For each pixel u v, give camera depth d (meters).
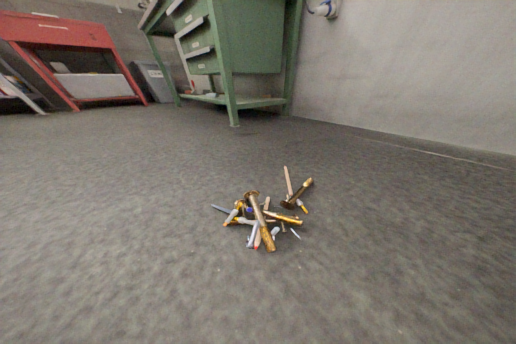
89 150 0.700
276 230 0.243
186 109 1.695
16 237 0.308
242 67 0.863
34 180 0.488
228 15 0.689
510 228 0.311
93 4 1.630
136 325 0.194
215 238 0.300
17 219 0.349
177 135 0.879
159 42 2.090
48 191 0.438
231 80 0.828
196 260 0.264
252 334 0.186
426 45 0.620
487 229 0.310
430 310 0.203
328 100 1.026
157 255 0.272
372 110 0.873
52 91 1.805
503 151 0.618
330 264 0.255
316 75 0.998
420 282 0.231
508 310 0.202
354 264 0.255
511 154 0.608
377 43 0.719
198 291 0.225
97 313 0.205
